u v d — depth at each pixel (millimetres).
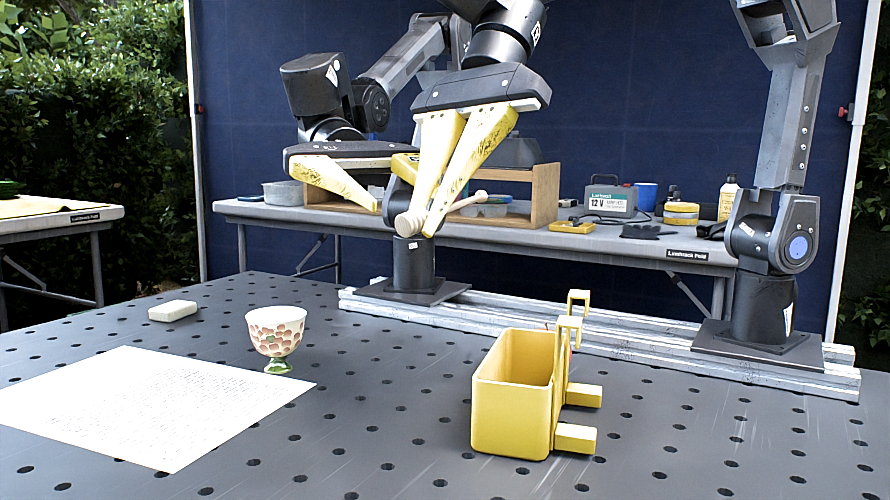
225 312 998
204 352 820
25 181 3008
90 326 916
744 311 766
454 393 707
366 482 528
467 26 1007
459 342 874
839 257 2147
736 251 783
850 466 566
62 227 2028
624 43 2385
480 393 565
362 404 675
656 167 2400
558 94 2528
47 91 3076
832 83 2111
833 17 685
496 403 562
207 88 3361
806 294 2258
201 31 3316
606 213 2101
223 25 3246
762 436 619
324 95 717
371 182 2098
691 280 2421
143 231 3560
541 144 2592
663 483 534
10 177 3005
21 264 3089
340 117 742
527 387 552
